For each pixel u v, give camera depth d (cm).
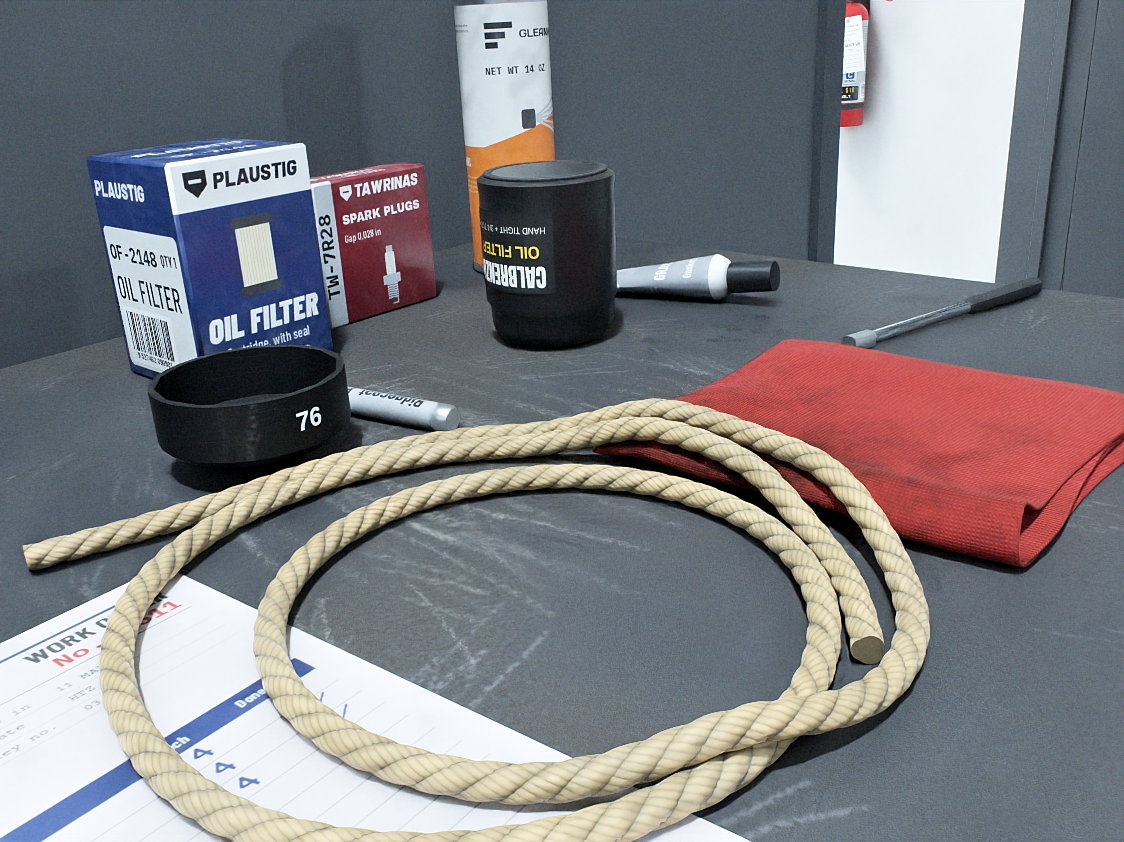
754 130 122.2
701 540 37.1
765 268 63.5
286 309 56.1
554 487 41.2
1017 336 56.7
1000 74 256.8
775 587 33.9
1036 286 63.0
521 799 24.5
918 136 274.7
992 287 66.2
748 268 64.1
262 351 48.3
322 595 34.9
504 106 71.0
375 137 80.7
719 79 114.5
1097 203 214.6
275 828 23.4
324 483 41.7
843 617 32.1
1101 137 210.2
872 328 59.4
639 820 23.4
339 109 77.6
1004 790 24.8
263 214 53.9
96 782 26.7
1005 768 25.5
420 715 28.5
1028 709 27.5
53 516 41.7
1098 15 203.7
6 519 41.7
